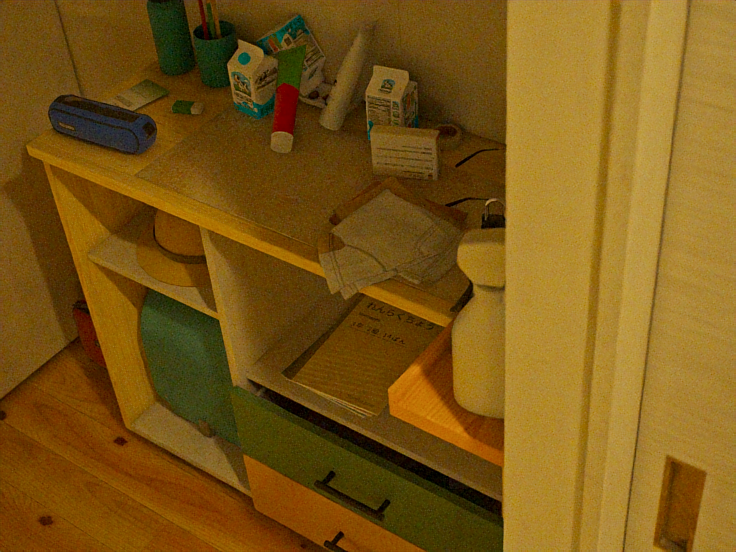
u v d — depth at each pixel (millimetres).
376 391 1832
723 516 963
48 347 2511
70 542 2142
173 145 1791
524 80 755
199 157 1753
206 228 1650
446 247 1522
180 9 1895
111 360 2157
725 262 808
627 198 752
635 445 982
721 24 704
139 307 2173
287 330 1976
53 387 2469
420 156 1633
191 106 1855
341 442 1792
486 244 974
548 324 878
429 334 1925
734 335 841
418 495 1727
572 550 1033
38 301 2438
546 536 1045
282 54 1792
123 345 2172
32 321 2443
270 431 1893
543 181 796
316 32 1829
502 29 1602
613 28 690
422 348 1900
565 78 734
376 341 1922
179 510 2180
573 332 866
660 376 912
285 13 1847
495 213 1584
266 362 1921
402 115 1701
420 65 1735
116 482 2247
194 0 1964
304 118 1816
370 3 1724
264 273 1858
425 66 1730
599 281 811
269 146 1761
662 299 864
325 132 1779
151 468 2268
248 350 1895
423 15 1674
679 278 842
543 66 739
